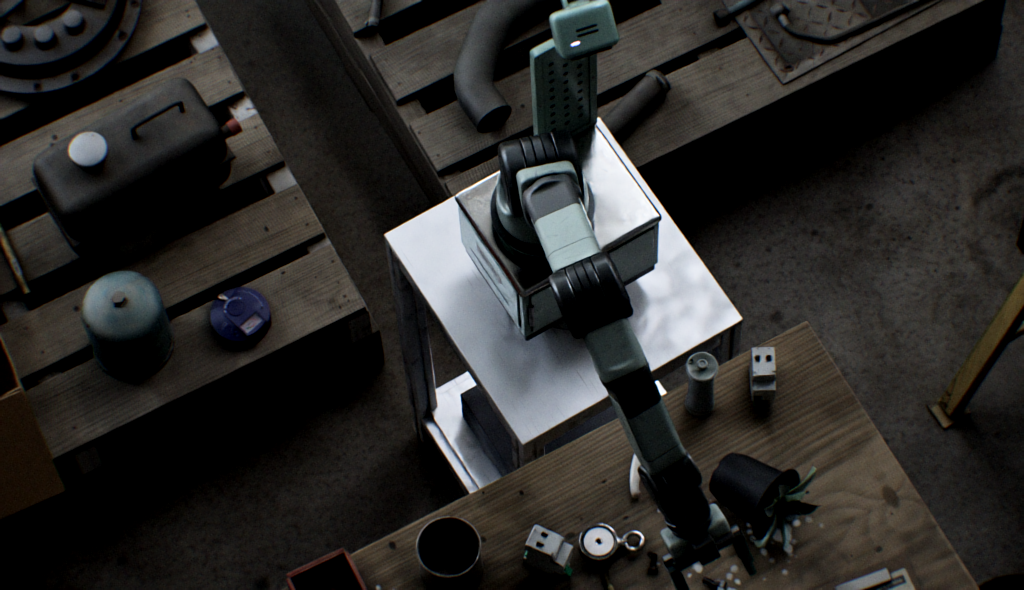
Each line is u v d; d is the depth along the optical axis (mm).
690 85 5546
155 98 5309
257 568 5442
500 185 4495
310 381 5586
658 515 4556
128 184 5242
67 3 5666
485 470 5356
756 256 5705
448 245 4817
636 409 4167
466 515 4564
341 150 5833
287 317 5352
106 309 5175
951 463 5500
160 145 5265
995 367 5586
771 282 5679
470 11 5633
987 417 5540
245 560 5449
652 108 5526
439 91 5721
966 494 5471
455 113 5532
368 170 5811
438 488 5505
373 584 4516
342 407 5584
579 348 4728
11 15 5658
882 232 5721
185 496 5510
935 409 5541
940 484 5482
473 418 5313
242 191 5635
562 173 4330
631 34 5600
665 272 4785
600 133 4630
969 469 5493
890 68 5693
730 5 5618
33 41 5533
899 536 4529
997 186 5760
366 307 5381
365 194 5787
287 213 5447
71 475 5354
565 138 4404
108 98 5567
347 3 5647
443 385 5446
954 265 5685
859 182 5771
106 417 5271
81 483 5371
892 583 4490
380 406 5583
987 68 5880
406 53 5595
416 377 5257
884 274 5680
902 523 4538
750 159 5677
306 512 5490
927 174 5776
